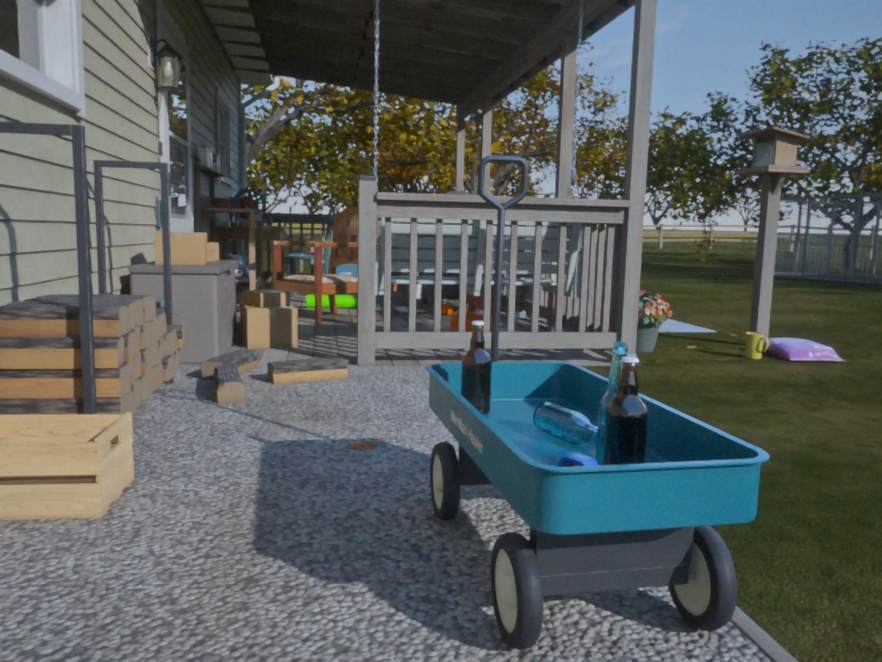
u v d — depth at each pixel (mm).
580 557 1271
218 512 1848
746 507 1174
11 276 2482
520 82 7649
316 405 3001
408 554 1633
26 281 2601
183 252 3871
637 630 1339
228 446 2409
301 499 1950
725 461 1148
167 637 1280
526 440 1618
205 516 1820
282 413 2858
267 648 1253
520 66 6225
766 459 1167
